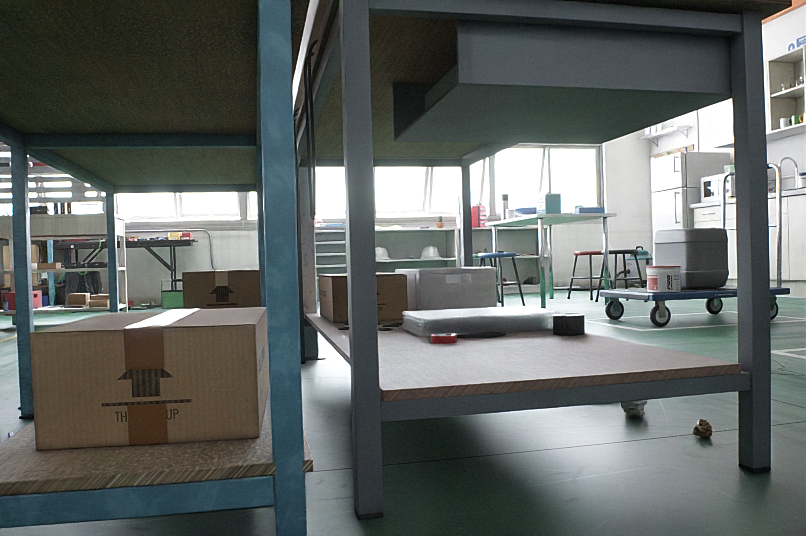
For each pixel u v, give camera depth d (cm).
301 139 211.1
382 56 141.0
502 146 236.8
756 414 118.3
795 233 548.4
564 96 121.4
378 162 276.1
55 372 82.7
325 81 144.5
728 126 657.4
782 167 631.2
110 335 83.7
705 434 142.0
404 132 151.9
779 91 603.2
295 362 76.4
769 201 576.2
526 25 112.8
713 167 690.6
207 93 145.5
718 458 128.1
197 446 83.6
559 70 114.2
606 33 116.0
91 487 71.9
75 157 220.3
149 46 112.9
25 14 95.8
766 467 119.0
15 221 179.2
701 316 419.5
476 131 152.9
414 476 124.4
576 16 110.4
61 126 172.3
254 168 260.9
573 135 160.9
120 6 94.8
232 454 79.7
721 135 668.3
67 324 93.2
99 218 484.0
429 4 105.2
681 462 126.7
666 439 143.1
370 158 103.1
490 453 137.7
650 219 850.1
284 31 75.6
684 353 132.5
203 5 96.0
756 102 117.4
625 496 109.9
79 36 106.3
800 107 601.6
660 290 370.6
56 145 181.1
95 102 149.1
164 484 73.7
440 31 126.4
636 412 162.2
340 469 129.8
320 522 103.1
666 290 369.4
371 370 103.6
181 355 85.0
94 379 83.4
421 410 105.9
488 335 170.4
